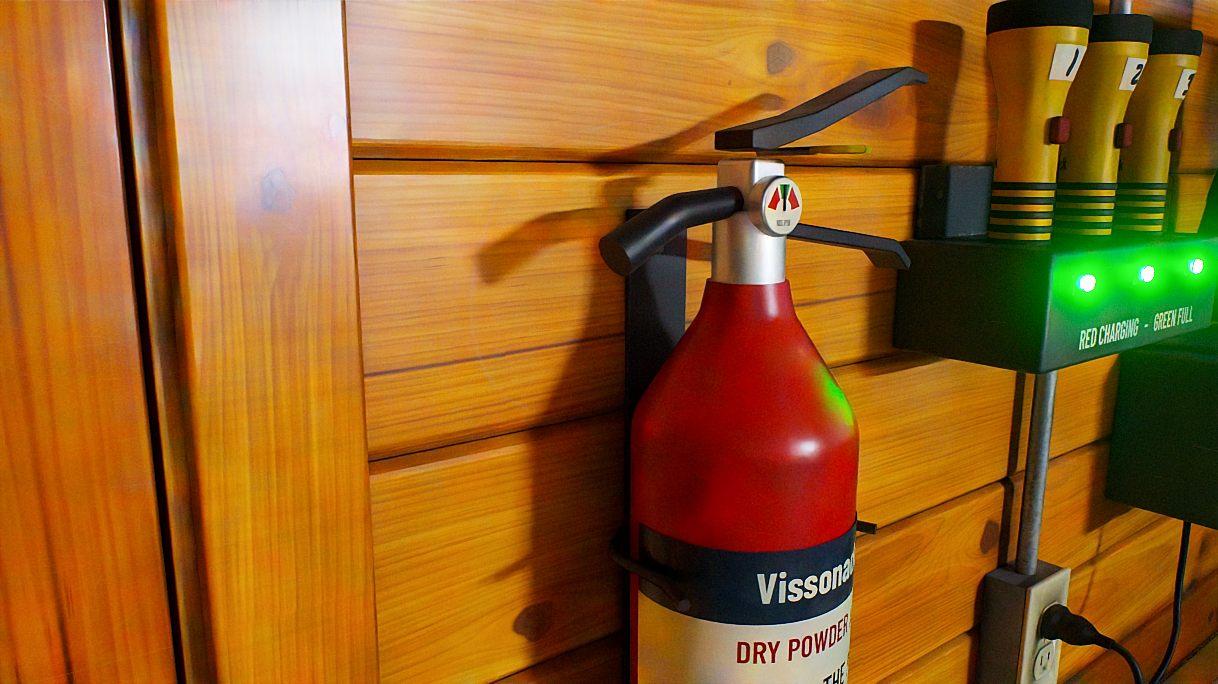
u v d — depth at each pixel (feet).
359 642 1.182
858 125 1.763
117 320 0.993
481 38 1.224
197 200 0.971
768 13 1.558
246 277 1.017
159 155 0.987
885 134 1.822
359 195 1.153
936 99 1.914
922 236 1.937
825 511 1.226
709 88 1.501
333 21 1.031
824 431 1.213
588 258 1.400
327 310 1.083
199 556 1.073
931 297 1.852
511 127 1.277
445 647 1.349
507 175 1.286
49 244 0.941
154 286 1.017
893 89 1.396
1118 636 3.123
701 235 1.544
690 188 1.511
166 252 1.019
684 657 1.268
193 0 0.936
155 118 0.990
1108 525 2.897
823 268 1.765
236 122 0.983
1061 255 1.659
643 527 1.300
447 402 1.282
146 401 1.028
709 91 1.502
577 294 1.397
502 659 1.420
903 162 1.887
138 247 1.016
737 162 1.252
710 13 1.475
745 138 1.228
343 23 1.039
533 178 1.314
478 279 1.283
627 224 1.150
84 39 0.930
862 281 1.851
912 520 2.147
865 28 1.728
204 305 0.993
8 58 0.892
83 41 0.930
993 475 2.344
